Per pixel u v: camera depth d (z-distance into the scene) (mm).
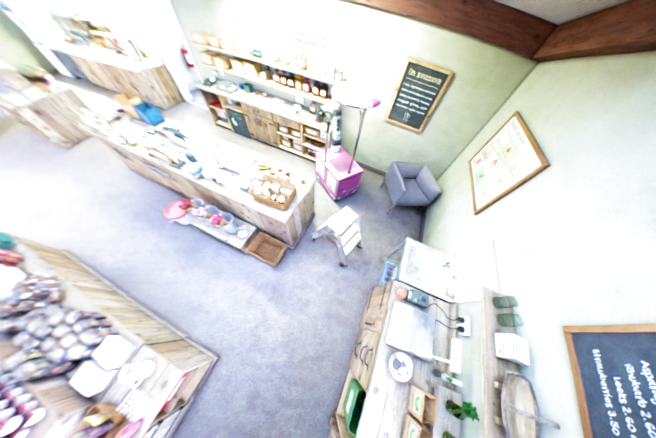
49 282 1296
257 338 1911
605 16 921
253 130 3512
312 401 1684
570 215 923
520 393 755
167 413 1261
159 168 2162
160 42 3251
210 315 1959
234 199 1846
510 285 1122
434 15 1661
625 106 796
